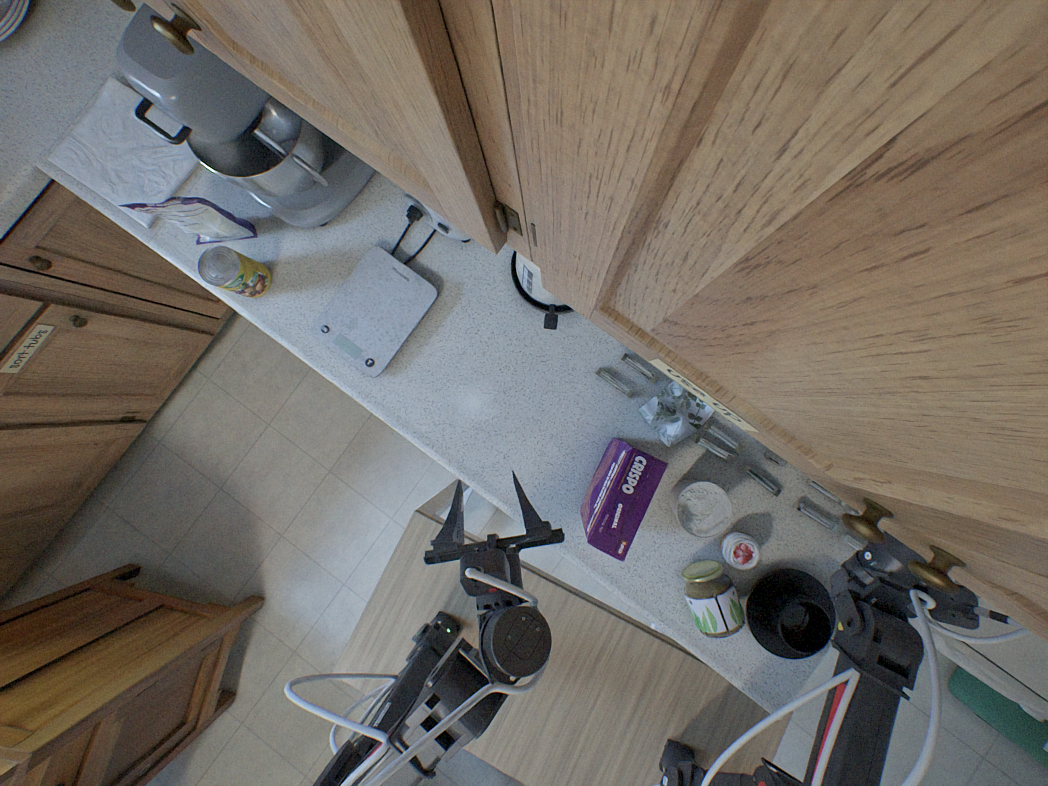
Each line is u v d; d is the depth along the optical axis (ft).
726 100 0.430
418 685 2.495
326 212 3.154
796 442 1.301
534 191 0.850
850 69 0.328
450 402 3.150
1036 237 0.340
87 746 4.050
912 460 0.840
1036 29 0.248
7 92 3.376
